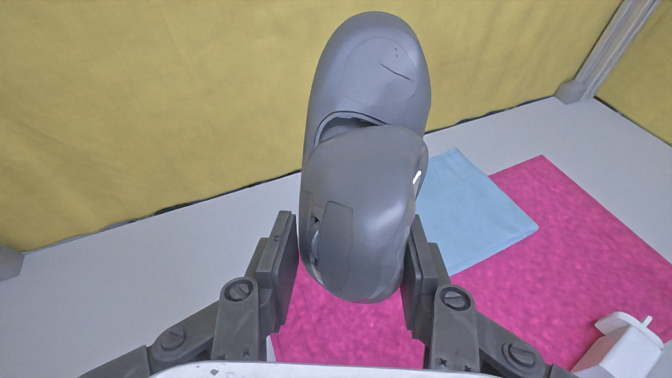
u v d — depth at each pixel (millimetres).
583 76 682
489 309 411
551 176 557
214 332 88
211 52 378
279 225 128
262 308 103
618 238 475
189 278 450
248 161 524
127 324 410
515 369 84
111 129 401
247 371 71
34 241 472
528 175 560
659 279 433
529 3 506
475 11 477
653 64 600
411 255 114
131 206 495
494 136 634
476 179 549
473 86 606
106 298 433
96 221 492
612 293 421
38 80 332
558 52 624
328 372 71
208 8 343
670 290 423
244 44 384
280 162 551
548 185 544
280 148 528
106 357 385
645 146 608
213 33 363
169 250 479
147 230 503
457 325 90
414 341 387
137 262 467
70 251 481
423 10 442
